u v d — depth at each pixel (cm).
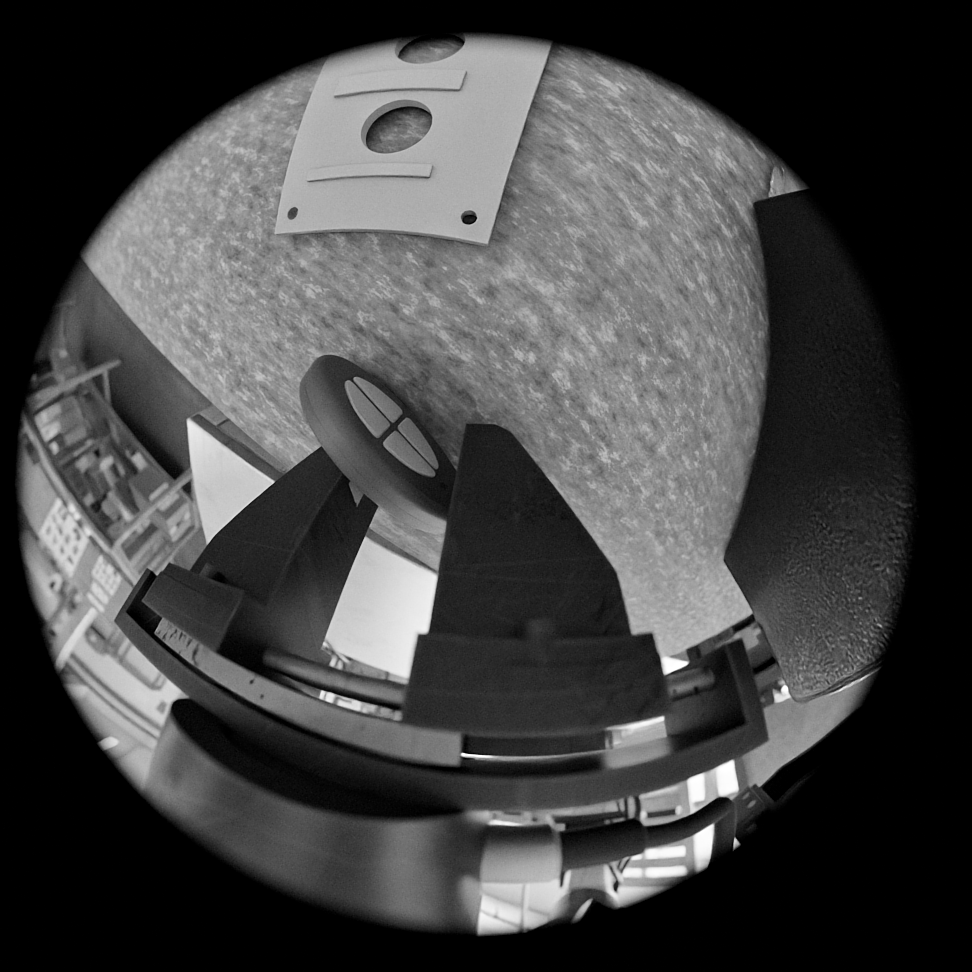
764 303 5.0
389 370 8.8
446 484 8.9
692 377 7.5
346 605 31.4
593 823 14.7
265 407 9.9
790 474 6.3
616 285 6.3
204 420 18.3
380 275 6.9
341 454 6.7
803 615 5.2
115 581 65.3
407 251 6.4
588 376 8.3
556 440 9.8
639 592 15.1
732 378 7.1
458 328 7.8
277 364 8.8
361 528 8.4
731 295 5.4
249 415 10.2
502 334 7.8
